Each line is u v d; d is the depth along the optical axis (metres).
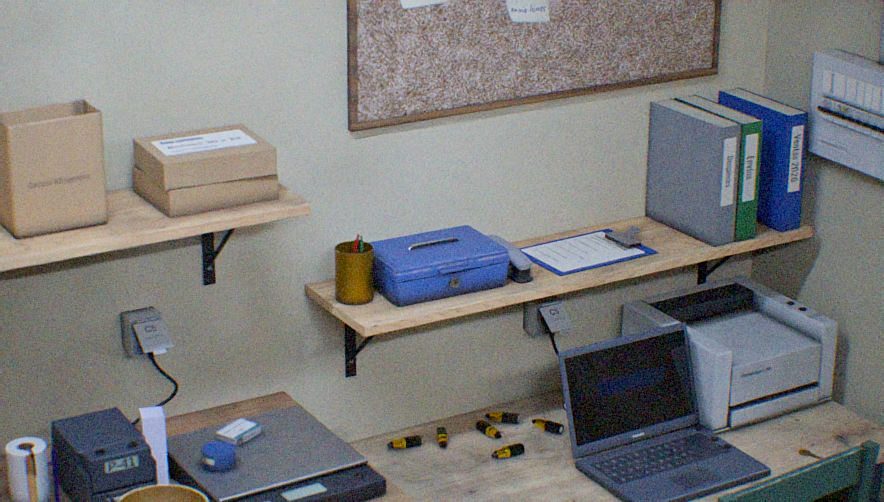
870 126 3.518
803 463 3.546
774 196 3.753
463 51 3.476
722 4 3.797
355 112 3.388
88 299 3.239
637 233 3.682
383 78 3.402
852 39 3.650
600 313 3.885
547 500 3.404
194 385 3.412
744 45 3.864
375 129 3.446
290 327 3.484
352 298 3.356
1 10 2.986
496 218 3.661
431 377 3.700
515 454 3.575
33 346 3.210
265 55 3.274
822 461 3.413
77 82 3.099
